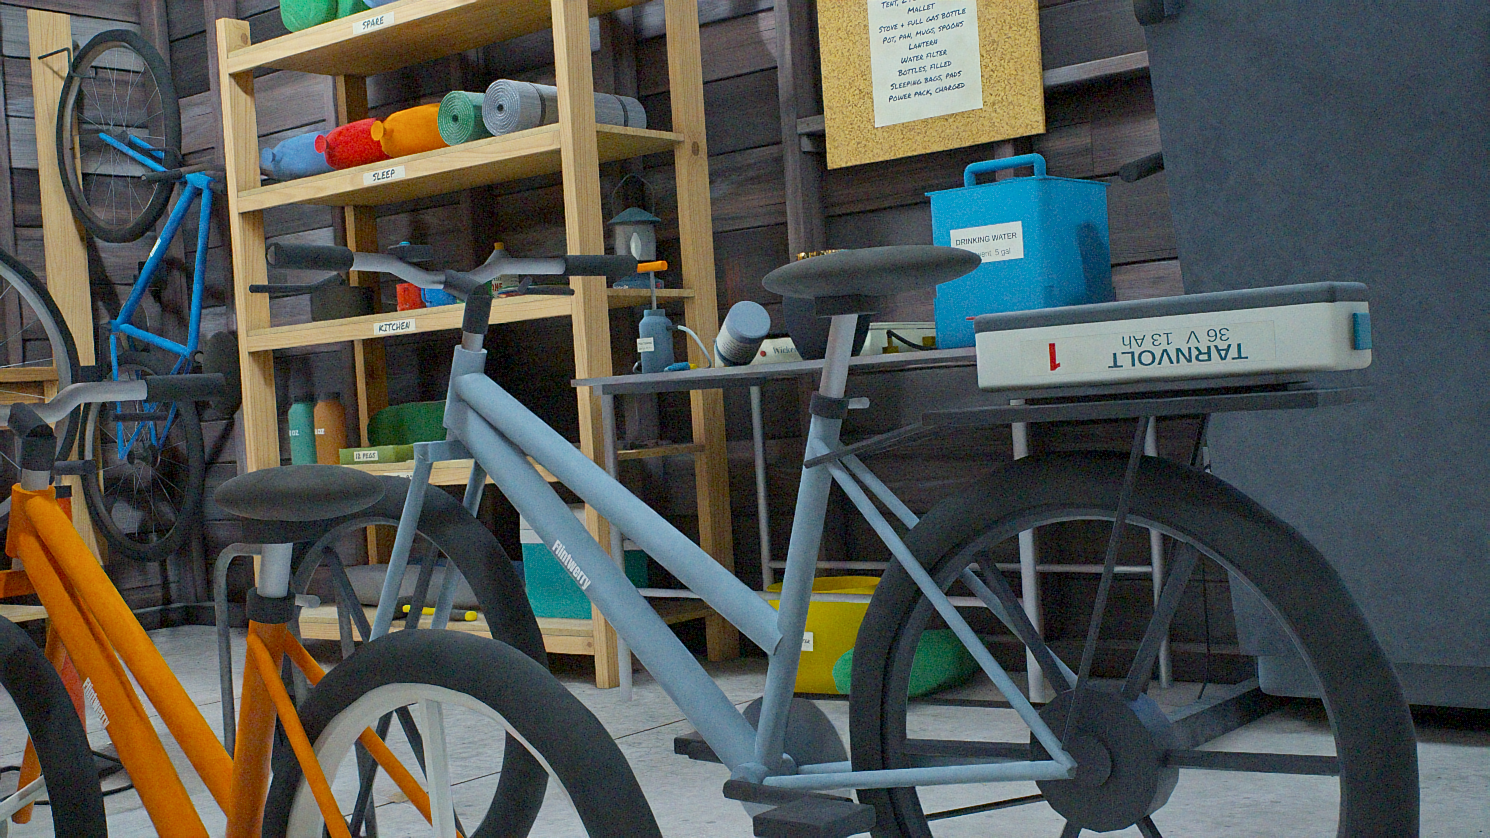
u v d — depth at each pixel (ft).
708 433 14.441
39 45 18.821
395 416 16.220
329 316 16.152
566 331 16.264
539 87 14.019
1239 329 4.962
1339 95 8.960
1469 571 9.190
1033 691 10.543
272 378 16.370
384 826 9.332
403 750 11.447
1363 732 4.841
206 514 20.176
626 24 15.429
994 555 13.398
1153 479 5.217
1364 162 8.971
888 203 13.861
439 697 4.539
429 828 9.216
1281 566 4.972
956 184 13.448
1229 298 4.976
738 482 15.007
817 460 6.011
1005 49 12.687
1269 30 9.094
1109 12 12.557
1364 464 9.387
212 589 20.176
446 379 17.384
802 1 14.150
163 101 17.521
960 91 12.946
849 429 14.216
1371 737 4.831
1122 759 5.341
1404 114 8.788
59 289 18.863
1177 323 5.083
